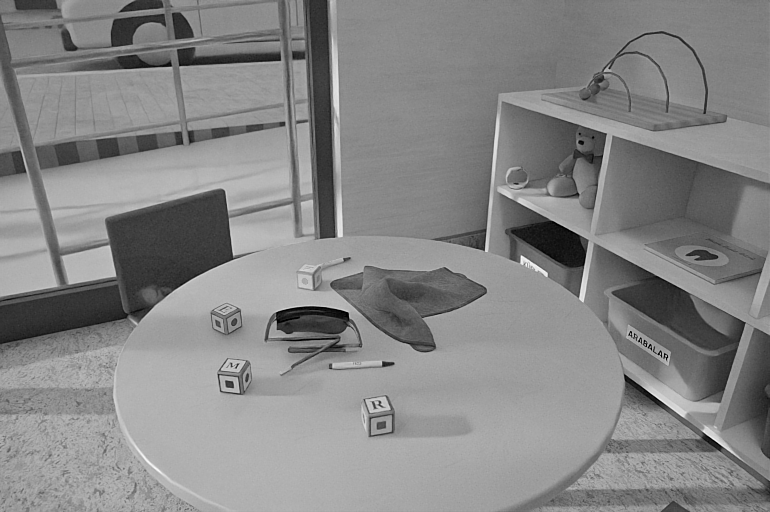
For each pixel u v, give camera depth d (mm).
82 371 1580
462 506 620
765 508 1188
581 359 856
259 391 787
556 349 879
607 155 1421
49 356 1640
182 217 1337
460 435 714
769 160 1137
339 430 721
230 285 1051
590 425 732
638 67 1734
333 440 706
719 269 1313
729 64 1484
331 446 697
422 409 756
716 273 1295
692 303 1587
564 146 1913
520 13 1900
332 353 866
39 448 1325
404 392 787
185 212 1339
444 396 780
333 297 1015
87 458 1299
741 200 1473
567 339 903
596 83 1613
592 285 1580
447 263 1135
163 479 659
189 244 1371
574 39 1944
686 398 1363
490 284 1060
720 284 1277
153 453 685
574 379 814
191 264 1392
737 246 1424
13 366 1598
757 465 1191
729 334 1500
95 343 1698
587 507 1187
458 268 1116
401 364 843
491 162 2086
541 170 1912
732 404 1246
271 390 789
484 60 1912
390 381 808
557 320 952
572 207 1691
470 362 848
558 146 1902
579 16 1906
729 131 1344
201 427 724
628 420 1419
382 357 858
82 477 1250
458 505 621
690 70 1584
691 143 1247
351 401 770
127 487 1227
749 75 1443
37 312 1700
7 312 1665
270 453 686
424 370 830
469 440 707
